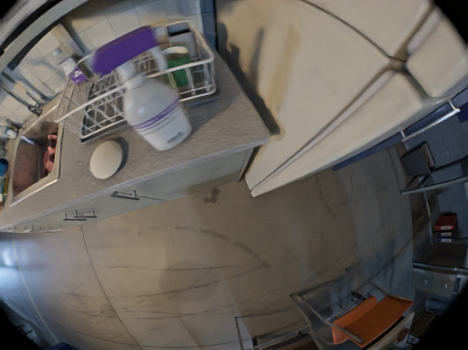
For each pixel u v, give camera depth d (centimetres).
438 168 84.9
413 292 68.0
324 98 21.5
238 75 53.3
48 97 44.8
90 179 34.5
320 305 88.6
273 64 30.3
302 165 36.6
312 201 119.6
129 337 74.1
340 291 91.4
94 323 74.6
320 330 76.8
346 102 17.7
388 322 22.6
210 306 93.8
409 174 118.1
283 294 95.8
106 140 37.9
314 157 30.7
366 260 98.8
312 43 17.4
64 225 84.3
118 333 74.3
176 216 117.9
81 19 24.4
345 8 8.7
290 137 37.6
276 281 100.2
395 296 36.1
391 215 110.4
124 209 89.1
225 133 37.6
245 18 28.8
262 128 37.9
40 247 99.3
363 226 110.0
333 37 13.4
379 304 41.1
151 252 108.5
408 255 91.7
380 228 107.5
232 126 38.2
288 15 17.4
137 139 37.6
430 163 93.5
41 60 27.4
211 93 41.1
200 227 115.4
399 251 95.9
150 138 29.3
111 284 96.2
